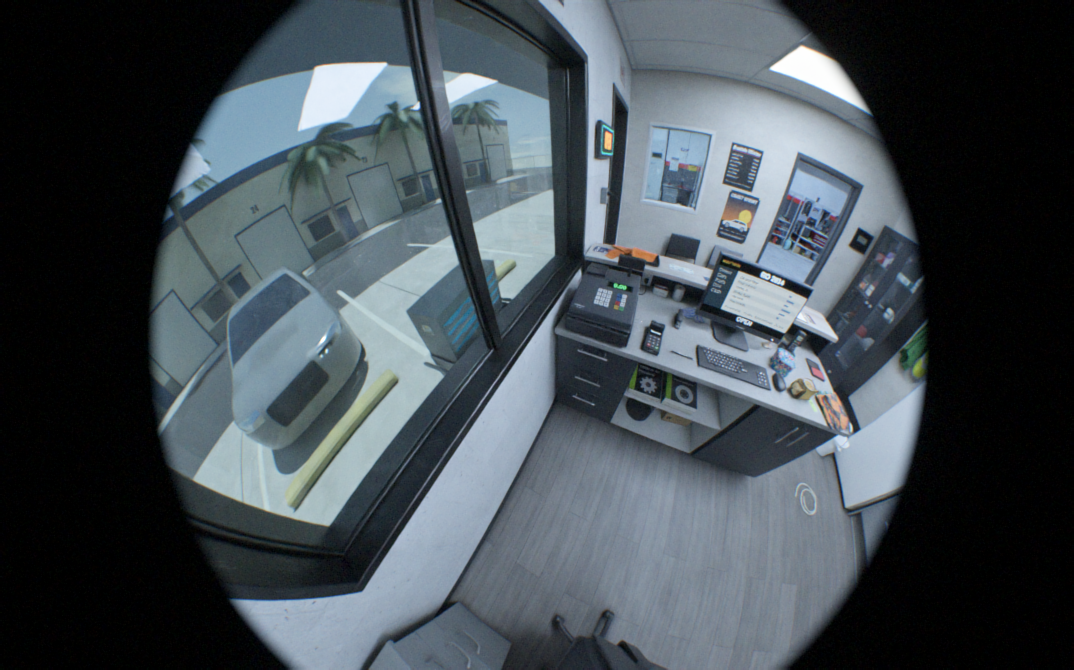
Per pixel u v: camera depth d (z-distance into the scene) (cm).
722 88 99.9
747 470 95.4
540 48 45.1
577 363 119.6
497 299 145.8
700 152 453.9
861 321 81.2
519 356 81.4
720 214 180.7
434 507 53.4
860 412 77.2
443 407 62.9
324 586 18.6
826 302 136.8
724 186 160.2
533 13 27.3
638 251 119.2
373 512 39.9
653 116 155.8
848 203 72.7
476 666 38.4
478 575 91.1
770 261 350.5
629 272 100.1
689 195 537.1
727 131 124.1
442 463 52.4
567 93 68.5
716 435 96.4
